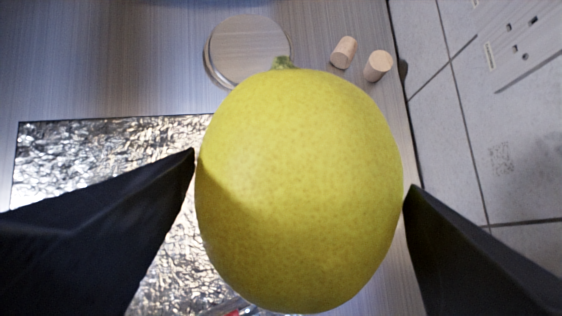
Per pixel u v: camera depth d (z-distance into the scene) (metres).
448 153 0.404
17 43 0.454
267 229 0.087
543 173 0.276
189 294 0.394
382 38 0.508
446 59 0.396
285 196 0.085
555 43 0.251
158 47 0.471
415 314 0.411
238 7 0.499
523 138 0.294
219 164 0.093
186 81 0.462
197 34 0.482
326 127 0.087
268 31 0.473
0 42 0.453
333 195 0.085
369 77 0.478
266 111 0.089
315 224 0.087
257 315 0.395
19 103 0.434
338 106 0.091
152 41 0.473
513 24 0.288
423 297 0.095
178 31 0.480
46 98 0.439
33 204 0.063
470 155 0.364
